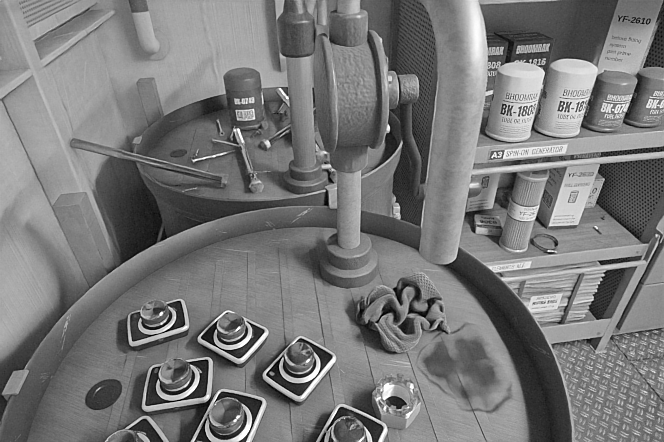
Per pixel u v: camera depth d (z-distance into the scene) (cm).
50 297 82.8
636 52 115.3
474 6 21.8
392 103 51.9
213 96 121.8
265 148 102.0
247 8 119.7
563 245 136.6
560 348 165.5
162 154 102.4
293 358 50.0
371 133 49.9
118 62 122.9
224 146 105.0
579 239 138.8
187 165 97.6
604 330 156.6
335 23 46.6
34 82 72.8
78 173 84.1
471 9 21.7
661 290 145.2
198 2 117.2
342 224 62.0
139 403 50.5
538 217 148.6
